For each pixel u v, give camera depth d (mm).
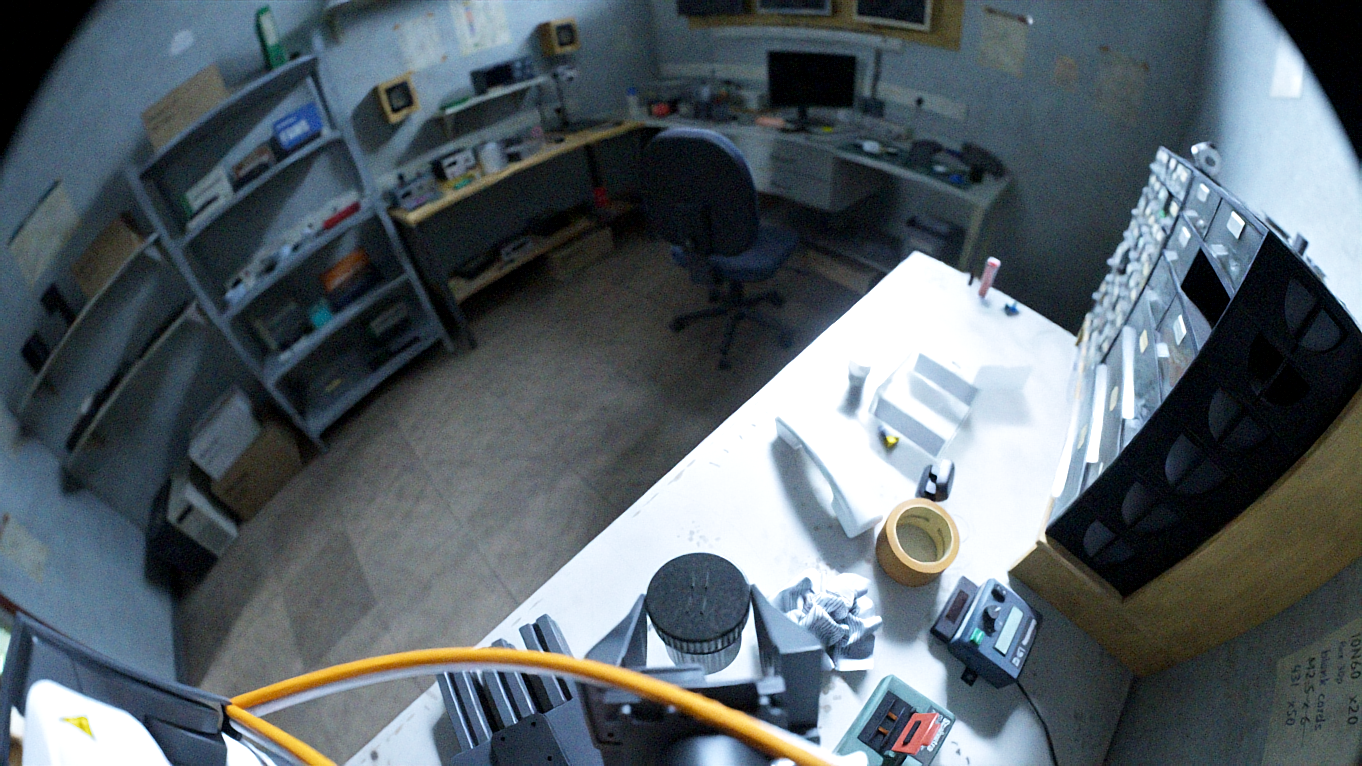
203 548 1395
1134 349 354
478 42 1474
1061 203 1293
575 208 2395
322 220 1431
